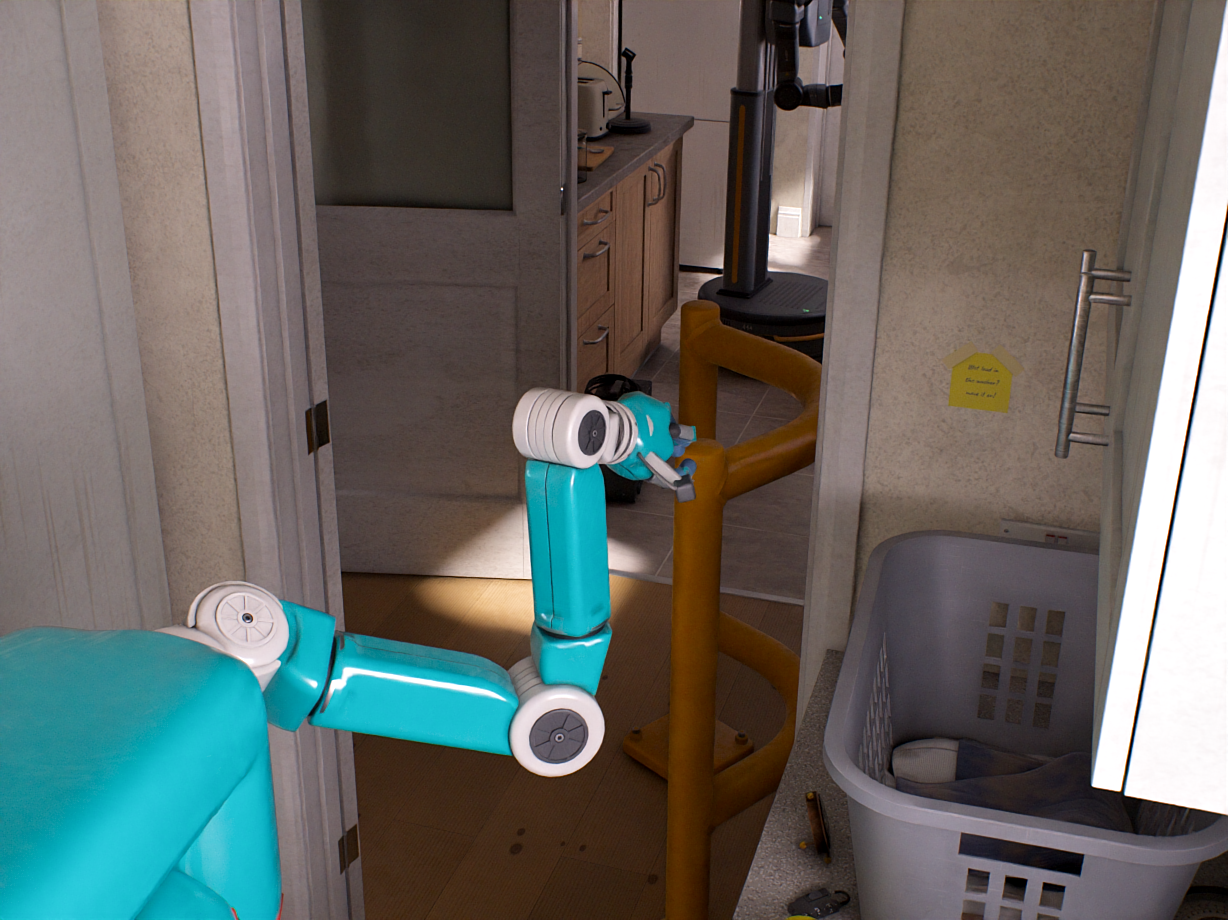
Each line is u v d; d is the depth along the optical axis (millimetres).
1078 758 1721
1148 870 1335
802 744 1901
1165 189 1138
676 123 5470
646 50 6546
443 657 1408
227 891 1238
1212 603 856
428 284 3852
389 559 4179
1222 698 877
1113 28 1704
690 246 6833
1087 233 1800
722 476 2358
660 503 4646
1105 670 939
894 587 1826
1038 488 1943
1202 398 813
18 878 957
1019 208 1814
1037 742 1878
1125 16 1696
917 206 1851
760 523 4527
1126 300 1256
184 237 2198
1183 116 1050
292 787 2547
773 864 1687
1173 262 843
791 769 1852
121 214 2163
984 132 1792
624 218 5065
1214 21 790
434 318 3885
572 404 1321
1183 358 810
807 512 4600
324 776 2598
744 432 5171
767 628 3957
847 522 2029
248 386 2249
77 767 1062
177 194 2173
